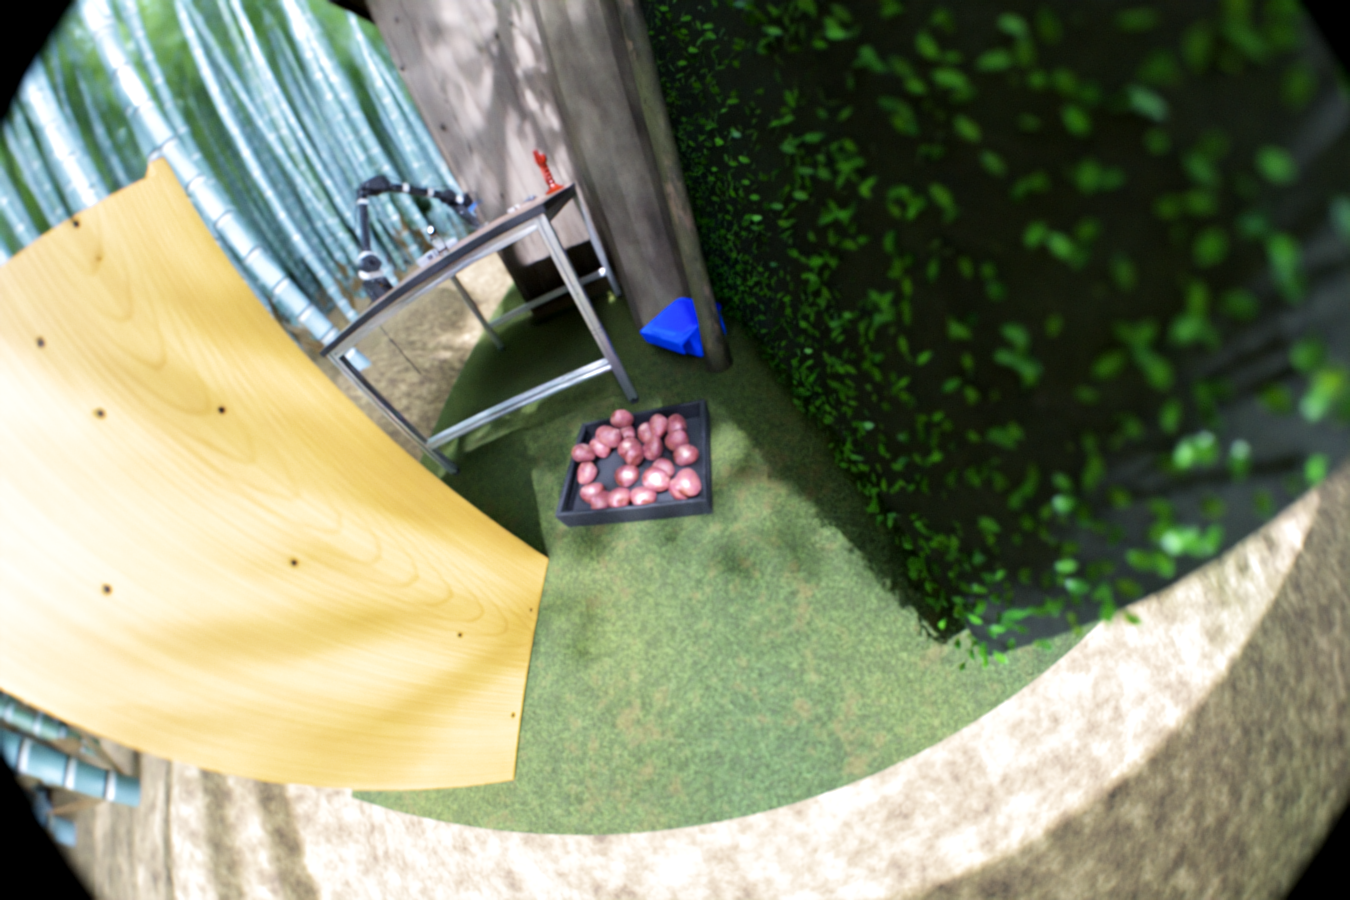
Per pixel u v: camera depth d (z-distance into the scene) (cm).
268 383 30.2
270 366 30.5
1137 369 13.0
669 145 74.7
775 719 54.1
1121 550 16.7
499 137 141.1
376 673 37.2
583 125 93.4
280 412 32.0
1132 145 6.8
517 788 51.9
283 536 29.8
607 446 108.2
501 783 52.9
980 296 26.2
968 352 30.9
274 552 27.8
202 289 18.6
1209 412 7.7
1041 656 42.3
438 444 121.7
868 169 33.7
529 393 118.2
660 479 90.8
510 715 61.1
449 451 151.5
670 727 57.7
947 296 30.8
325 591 34.0
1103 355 15.6
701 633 70.1
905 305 38.3
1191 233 5.9
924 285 33.8
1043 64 8.6
